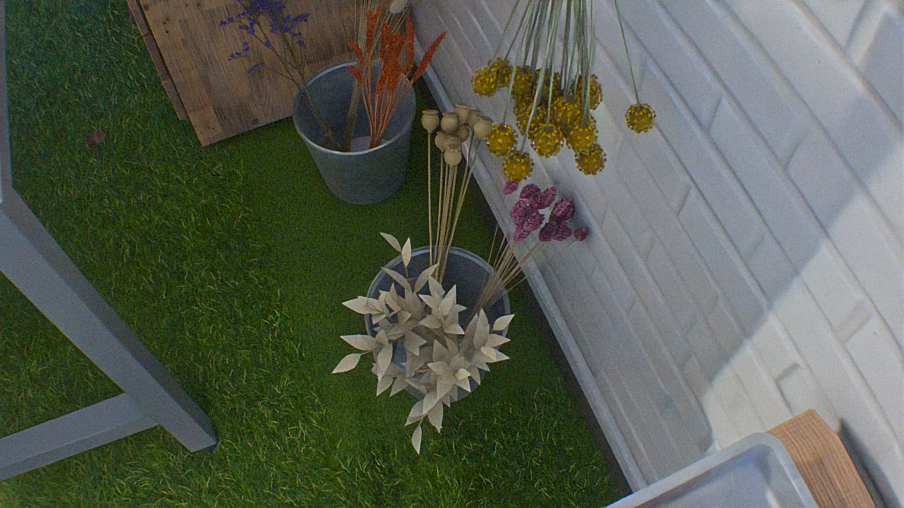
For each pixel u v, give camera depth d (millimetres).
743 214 662
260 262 1471
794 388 671
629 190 878
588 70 605
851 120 485
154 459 1302
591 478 1284
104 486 1277
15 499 1262
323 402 1339
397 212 1531
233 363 1373
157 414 1104
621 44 764
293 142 1614
